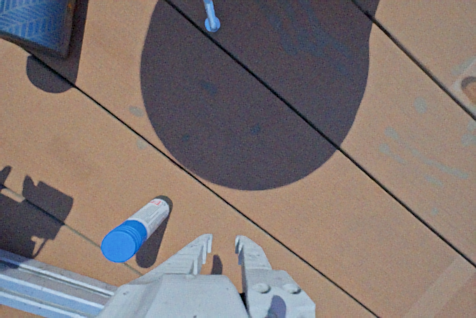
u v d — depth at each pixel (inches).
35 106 8.85
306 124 9.69
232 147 9.58
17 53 8.60
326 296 10.72
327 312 10.83
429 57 9.71
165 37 8.88
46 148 9.06
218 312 2.15
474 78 9.96
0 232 9.33
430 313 11.21
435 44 9.66
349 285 10.74
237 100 9.36
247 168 9.73
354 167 10.06
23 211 9.29
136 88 9.03
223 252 10.10
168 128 9.30
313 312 2.33
